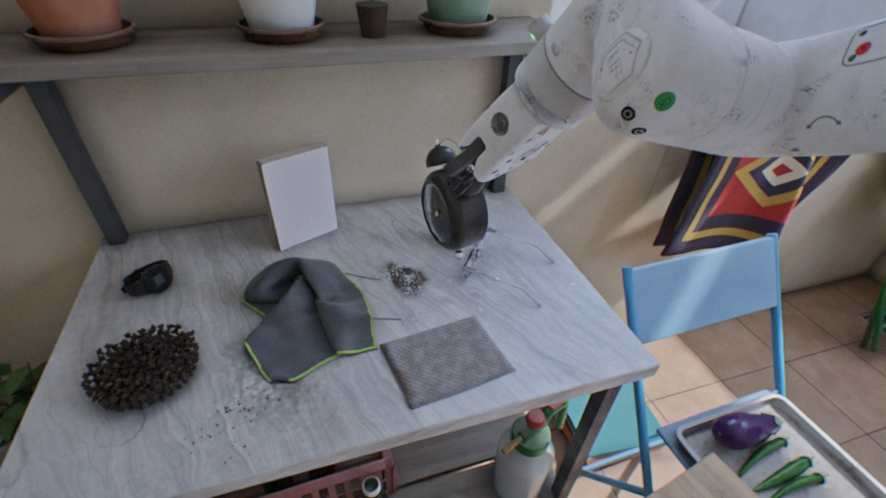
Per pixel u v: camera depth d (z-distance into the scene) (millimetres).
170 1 717
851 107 251
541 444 909
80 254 925
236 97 832
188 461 557
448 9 713
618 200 1300
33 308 967
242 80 817
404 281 831
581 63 328
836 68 259
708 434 908
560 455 1349
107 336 708
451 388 648
